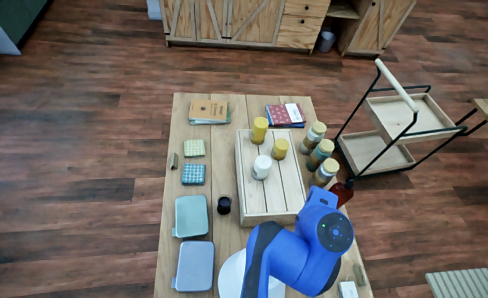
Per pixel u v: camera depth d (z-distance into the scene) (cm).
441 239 197.8
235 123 134.3
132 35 289.1
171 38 275.0
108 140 206.6
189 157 118.4
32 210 168.3
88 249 159.7
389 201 211.0
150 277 155.7
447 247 194.7
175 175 112.4
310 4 259.8
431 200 217.5
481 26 434.7
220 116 130.9
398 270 179.4
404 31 388.6
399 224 200.1
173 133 125.1
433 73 332.5
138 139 211.2
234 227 103.0
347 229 43.4
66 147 197.7
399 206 209.6
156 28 303.2
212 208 106.2
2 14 227.4
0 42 234.6
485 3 496.3
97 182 185.2
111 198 180.0
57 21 283.8
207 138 126.3
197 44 292.8
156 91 244.8
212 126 131.0
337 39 333.4
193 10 252.0
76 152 196.5
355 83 296.5
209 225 102.0
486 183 237.0
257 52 303.8
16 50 242.2
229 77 271.1
